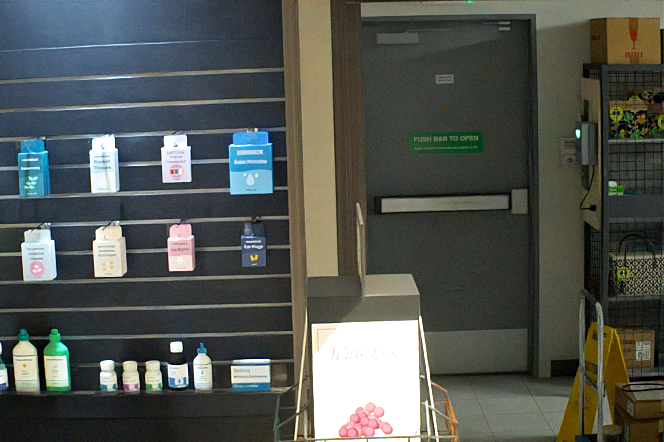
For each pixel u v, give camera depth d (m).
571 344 7.182
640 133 6.636
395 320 1.523
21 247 3.276
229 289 3.292
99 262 3.150
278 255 3.279
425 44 7.043
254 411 3.339
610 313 7.135
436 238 7.200
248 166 3.117
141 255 3.279
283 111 3.226
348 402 1.523
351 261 3.376
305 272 3.161
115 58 3.206
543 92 6.976
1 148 3.238
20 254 3.291
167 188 3.254
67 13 3.196
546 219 7.078
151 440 3.359
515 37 7.037
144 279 3.301
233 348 3.315
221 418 3.350
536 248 7.098
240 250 3.277
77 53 3.203
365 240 3.463
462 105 7.092
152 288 3.291
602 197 6.575
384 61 7.056
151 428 3.355
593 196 6.719
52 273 3.163
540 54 6.946
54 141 3.236
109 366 3.233
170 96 3.220
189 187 3.254
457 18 6.913
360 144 3.425
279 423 1.641
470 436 6.168
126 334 3.309
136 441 3.360
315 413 1.524
